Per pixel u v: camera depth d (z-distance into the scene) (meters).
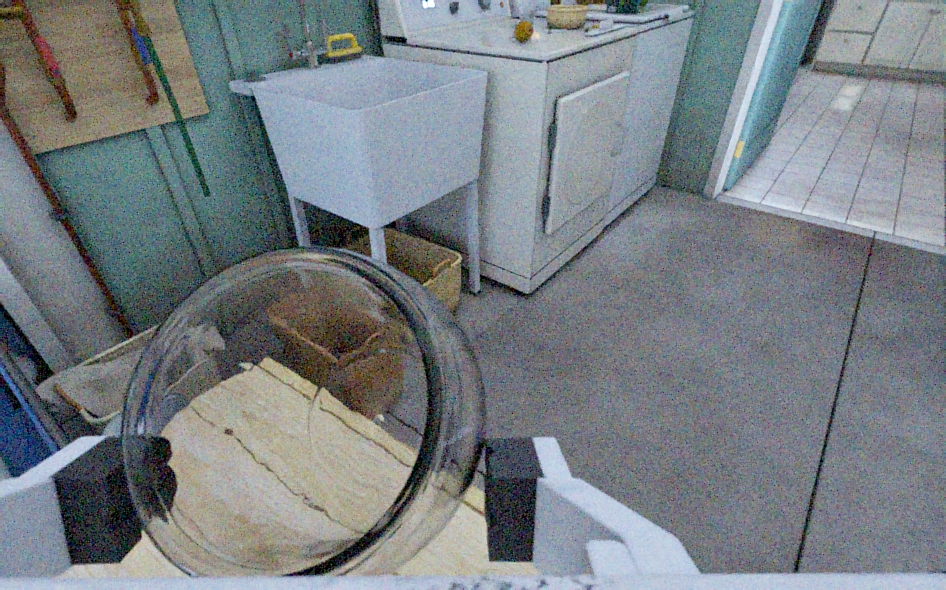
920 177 2.940
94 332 1.439
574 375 1.625
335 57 1.651
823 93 4.611
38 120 1.170
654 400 1.531
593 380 1.605
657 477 1.309
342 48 1.704
